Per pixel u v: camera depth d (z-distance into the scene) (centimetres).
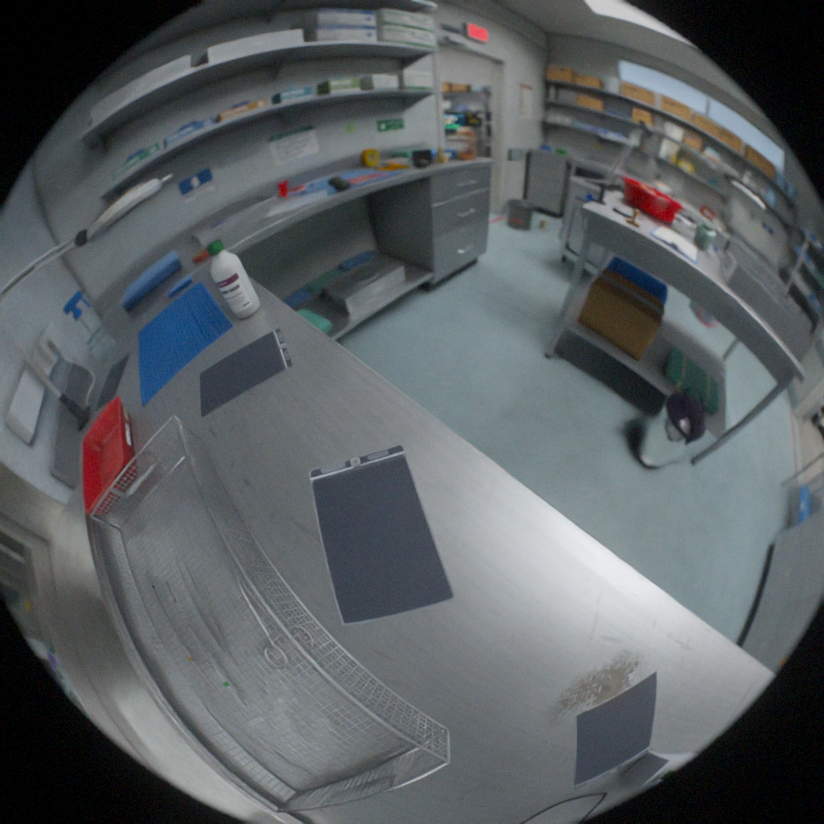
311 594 23.2
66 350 42.7
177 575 23.0
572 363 152.8
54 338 29.9
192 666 15.8
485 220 180.7
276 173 112.2
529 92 167.1
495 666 17.9
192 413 37.2
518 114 187.7
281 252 149.8
